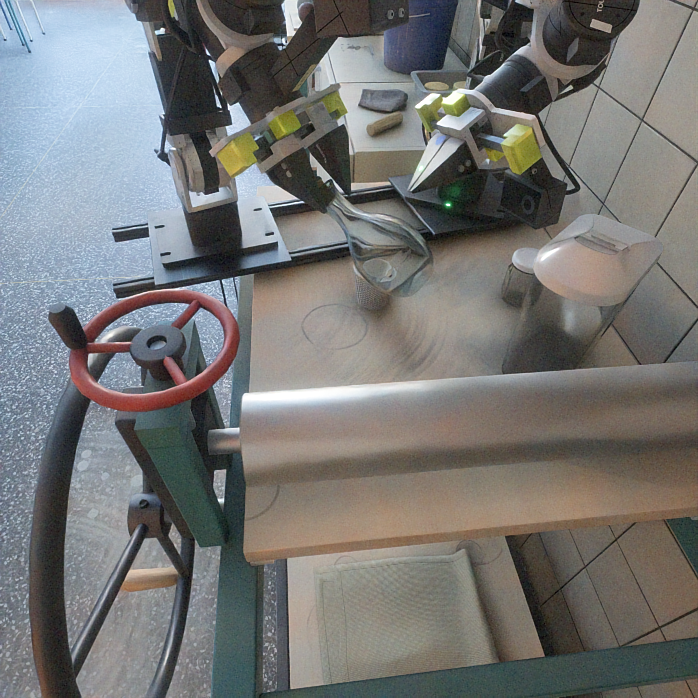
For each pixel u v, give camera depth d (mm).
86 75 3935
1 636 1183
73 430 378
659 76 737
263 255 743
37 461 1514
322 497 500
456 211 840
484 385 456
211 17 363
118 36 4713
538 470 527
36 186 2686
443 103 455
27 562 1304
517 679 445
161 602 1244
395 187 903
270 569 1306
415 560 1065
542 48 397
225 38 373
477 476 521
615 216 862
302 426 422
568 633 1116
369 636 963
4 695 1103
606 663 455
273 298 715
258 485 440
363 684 439
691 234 697
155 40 555
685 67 688
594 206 917
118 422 388
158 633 1196
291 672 922
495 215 823
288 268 765
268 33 362
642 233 537
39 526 341
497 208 839
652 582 825
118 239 799
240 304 763
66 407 385
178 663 1153
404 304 712
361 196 895
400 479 516
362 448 425
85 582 1273
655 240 527
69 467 366
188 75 590
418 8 1286
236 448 448
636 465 534
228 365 339
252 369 618
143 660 1156
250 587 475
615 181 853
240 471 562
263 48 399
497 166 1124
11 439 1567
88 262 2222
